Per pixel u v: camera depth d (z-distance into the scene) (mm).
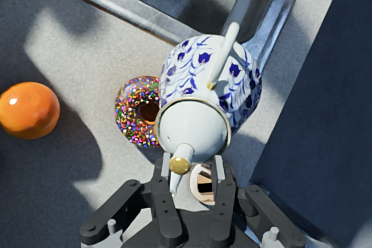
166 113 269
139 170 475
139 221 483
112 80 454
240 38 523
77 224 465
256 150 508
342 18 1509
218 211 189
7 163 438
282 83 505
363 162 1613
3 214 444
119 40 451
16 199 445
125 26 450
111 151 464
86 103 451
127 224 208
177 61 321
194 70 297
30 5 424
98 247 173
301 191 1559
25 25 425
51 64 436
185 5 631
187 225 184
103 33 445
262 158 1500
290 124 1511
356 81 1557
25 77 432
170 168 234
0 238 446
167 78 315
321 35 1496
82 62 444
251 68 329
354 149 1594
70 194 459
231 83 296
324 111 1539
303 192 1562
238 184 508
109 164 465
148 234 176
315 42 1494
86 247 174
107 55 450
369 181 1632
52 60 436
